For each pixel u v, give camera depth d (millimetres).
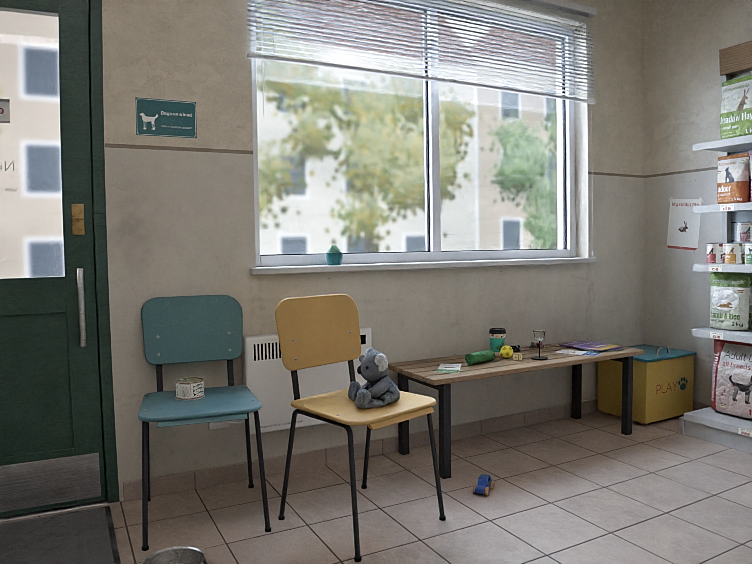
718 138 3312
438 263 3028
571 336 3521
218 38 2524
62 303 2307
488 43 3120
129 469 2425
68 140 2293
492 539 2065
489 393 3257
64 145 2288
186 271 2503
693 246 3482
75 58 2291
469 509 2311
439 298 3085
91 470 2374
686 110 3480
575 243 3638
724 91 3051
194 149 2498
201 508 2350
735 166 3006
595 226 3579
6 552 1967
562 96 3367
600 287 3617
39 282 2267
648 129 3721
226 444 2607
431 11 2954
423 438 3063
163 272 2460
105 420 2377
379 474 2693
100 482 2392
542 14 3282
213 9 2509
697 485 2465
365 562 1928
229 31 2544
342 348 2413
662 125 3630
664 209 3646
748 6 3112
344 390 2364
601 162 3585
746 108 2903
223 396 2291
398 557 1956
